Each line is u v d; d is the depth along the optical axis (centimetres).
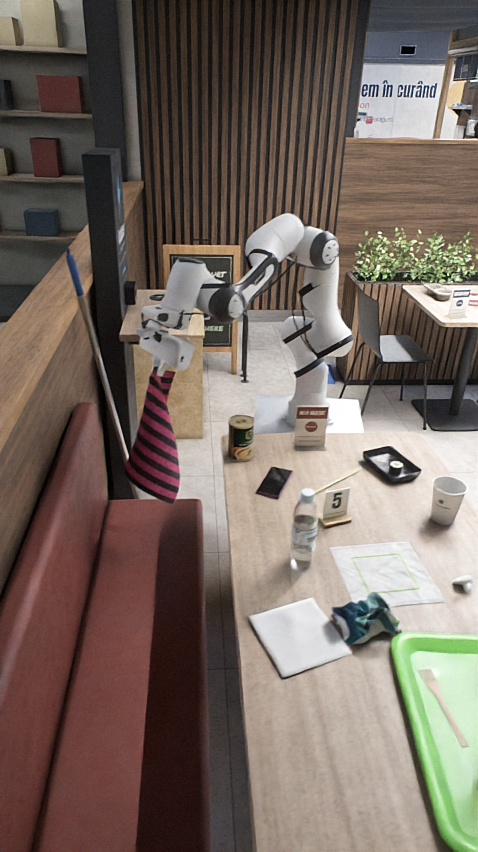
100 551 190.3
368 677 116.9
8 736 102.8
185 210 478.4
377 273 391.5
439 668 118.8
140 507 210.8
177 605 170.5
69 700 143.7
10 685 103.8
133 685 147.3
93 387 235.7
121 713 140.7
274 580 139.5
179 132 452.7
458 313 316.5
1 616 114.2
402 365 407.8
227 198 477.6
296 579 140.0
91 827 119.2
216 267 389.2
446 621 130.0
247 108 446.6
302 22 423.4
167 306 154.6
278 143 460.8
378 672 117.9
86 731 136.6
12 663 106.1
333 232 496.0
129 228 377.1
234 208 480.1
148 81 435.7
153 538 196.1
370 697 113.0
